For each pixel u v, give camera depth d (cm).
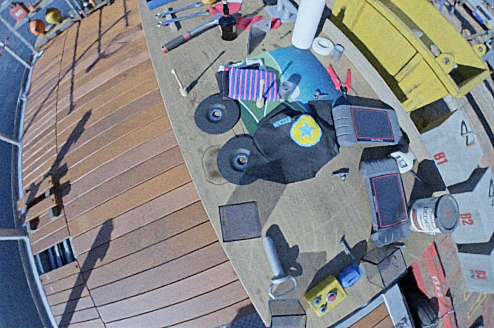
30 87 149.0
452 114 106.1
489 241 86.7
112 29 170.0
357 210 46.1
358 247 43.6
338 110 48.8
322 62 58.4
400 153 44.7
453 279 108.1
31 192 108.6
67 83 148.6
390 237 40.6
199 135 50.1
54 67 156.7
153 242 114.8
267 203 46.1
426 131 114.4
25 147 127.9
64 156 127.6
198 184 46.7
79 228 113.0
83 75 150.9
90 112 139.3
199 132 50.3
